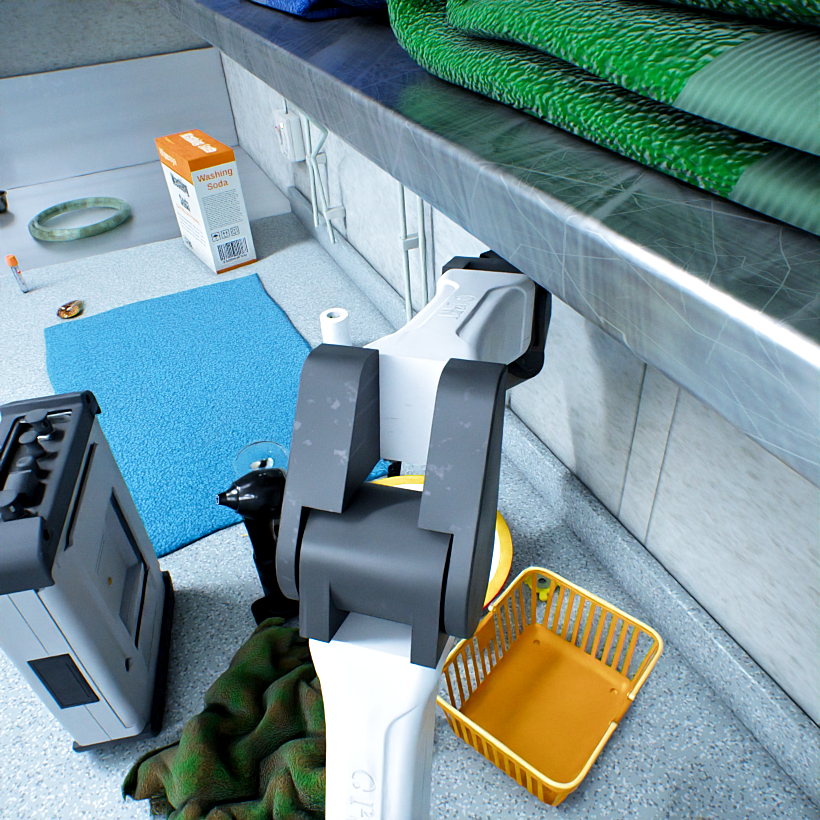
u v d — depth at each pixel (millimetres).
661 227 130
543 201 147
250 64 351
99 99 1874
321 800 546
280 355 1133
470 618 299
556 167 159
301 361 1113
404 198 940
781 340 101
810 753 542
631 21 155
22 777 617
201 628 729
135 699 596
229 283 1350
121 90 1884
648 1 165
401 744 328
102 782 609
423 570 292
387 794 340
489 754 601
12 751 637
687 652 658
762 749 594
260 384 1072
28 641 502
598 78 170
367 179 1132
